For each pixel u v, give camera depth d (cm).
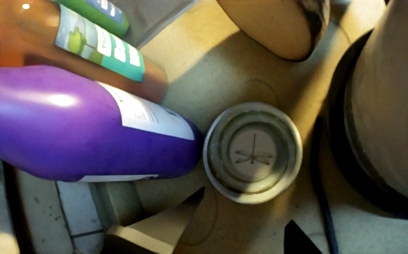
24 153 11.1
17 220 15.6
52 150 11.8
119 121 15.5
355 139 15.5
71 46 17.8
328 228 19.1
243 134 24.3
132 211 27.0
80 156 13.1
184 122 24.5
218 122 24.3
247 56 26.6
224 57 27.9
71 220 20.9
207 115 27.5
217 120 24.3
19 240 14.8
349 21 21.9
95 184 27.2
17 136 10.6
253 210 23.2
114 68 22.2
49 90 12.0
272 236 21.8
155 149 19.0
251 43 26.6
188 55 30.2
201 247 24.9
